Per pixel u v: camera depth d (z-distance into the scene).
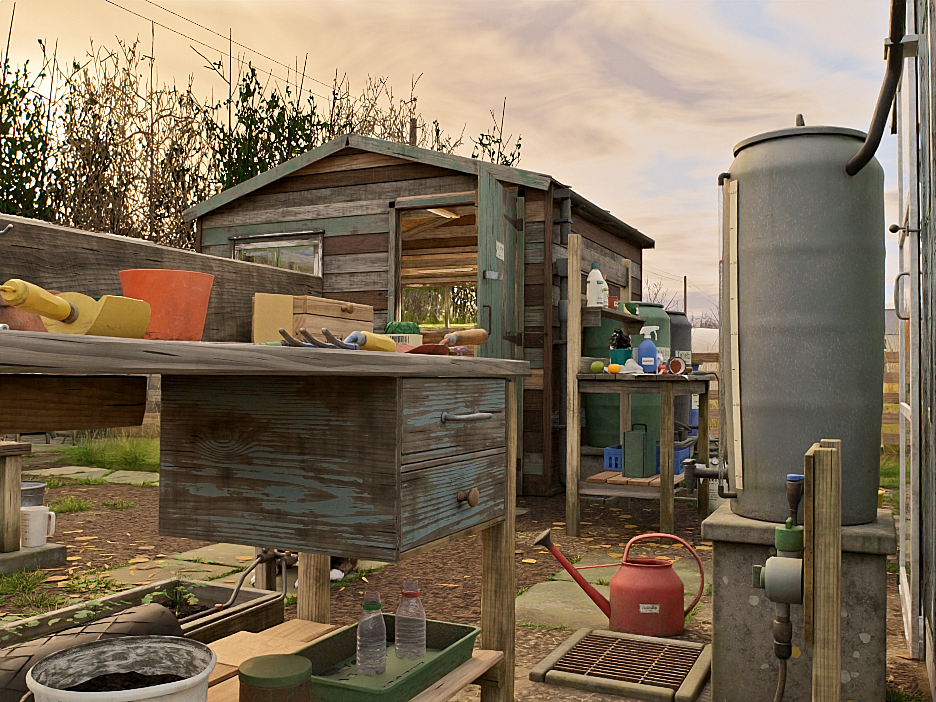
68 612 1.829
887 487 6.151
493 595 1.720
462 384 1.517
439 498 1.435
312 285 1.978
